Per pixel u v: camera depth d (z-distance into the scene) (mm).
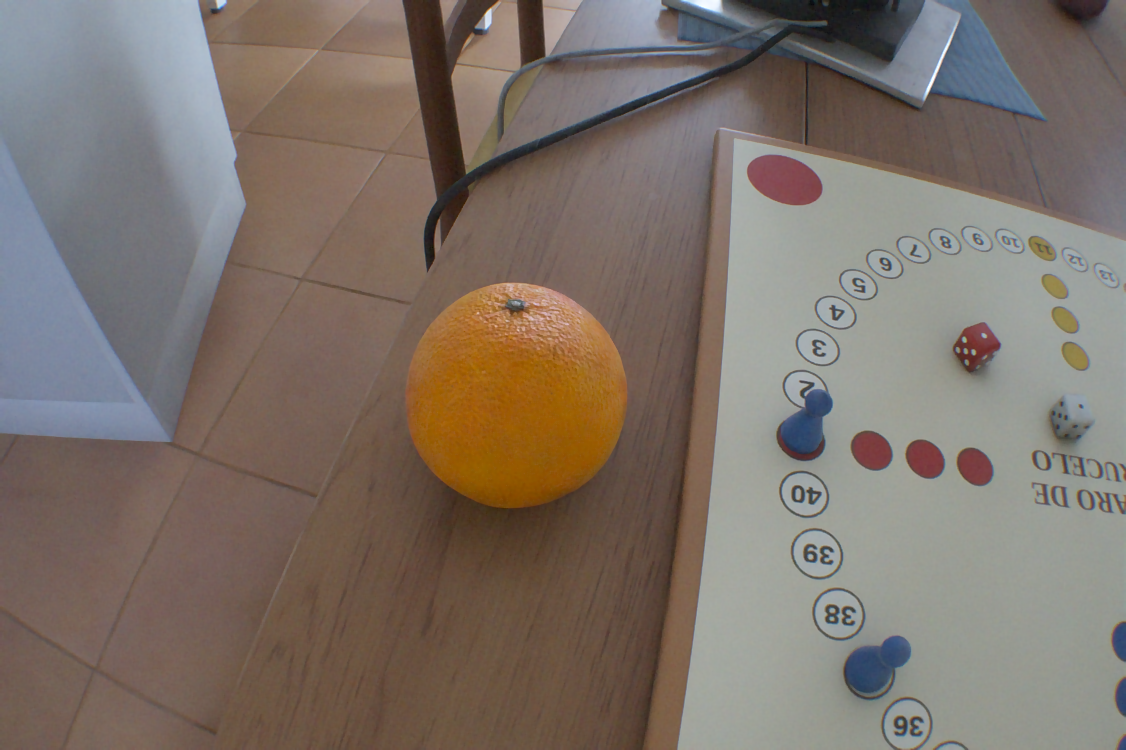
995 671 225
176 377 1156
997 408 298
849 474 276
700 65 476
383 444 290
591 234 367
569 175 394
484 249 357
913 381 306
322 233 1439
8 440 1096
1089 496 271
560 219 373
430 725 224
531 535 270
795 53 495
